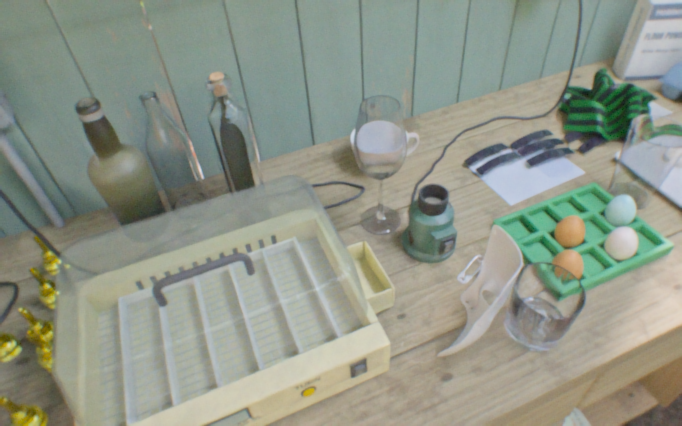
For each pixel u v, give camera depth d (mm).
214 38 755
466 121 1007
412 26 889
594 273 699
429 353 624
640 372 740
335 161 930
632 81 1089
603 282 688
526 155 895
